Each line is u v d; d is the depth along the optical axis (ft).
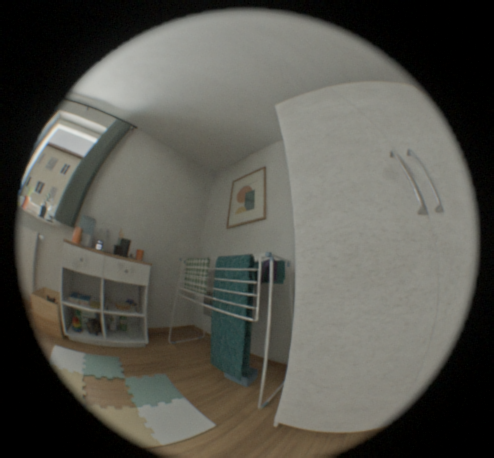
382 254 0.855
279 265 2.974
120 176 3.252
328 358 0.861
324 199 1.352
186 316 4.894
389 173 0.864
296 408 0.721
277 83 2.359
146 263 3.036
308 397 0.742
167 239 4.821
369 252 0.946
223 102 3.182
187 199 5.736
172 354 2.626
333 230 1.223
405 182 0.723
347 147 1.241
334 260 1.151
